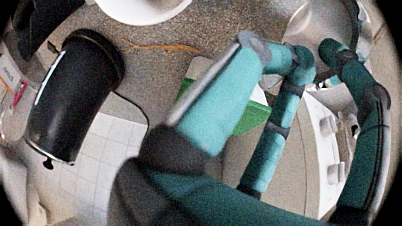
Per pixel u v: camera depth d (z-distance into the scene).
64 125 0.118
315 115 0.185
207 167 0.503
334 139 0.189
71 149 0.128
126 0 0.073
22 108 0.266
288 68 0.056
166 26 0.160
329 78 0.084
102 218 0.279
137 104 0.370
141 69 0.242
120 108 0.409
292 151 0.197
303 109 0.194
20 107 0.257
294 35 0.132
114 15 0.064
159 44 0.189
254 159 0.073
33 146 0.068
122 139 0.460
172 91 0.298
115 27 0.155
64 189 0.263
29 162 0.202
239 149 0.382
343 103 0.226
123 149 0.443
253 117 0.201
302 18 0.107
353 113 0.194
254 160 0.072
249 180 0.065
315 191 0.117
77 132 0.142
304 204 0.124
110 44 0.180
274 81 0.228
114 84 0.243
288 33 0.136
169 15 0.067
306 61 0.055
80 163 0.351
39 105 0.087
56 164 0.294
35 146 0.070
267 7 0.080
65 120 0.120
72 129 0.131
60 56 0.119
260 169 0.066
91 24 0.140
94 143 0.411
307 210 0.112
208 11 0.136
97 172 0.365
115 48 0.194
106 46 0.172
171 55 0.208
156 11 0.081
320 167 0.129
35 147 0.071
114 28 0.156
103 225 0.269
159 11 0.079
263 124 0.306
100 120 0.462
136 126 0.502
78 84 0.140
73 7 0.079
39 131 0.081
